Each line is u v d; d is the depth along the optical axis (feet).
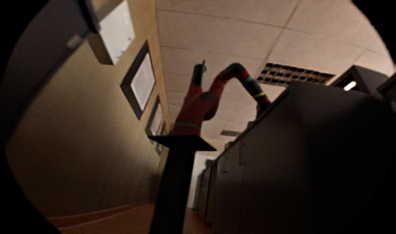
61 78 2.578
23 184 1.968
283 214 1.530
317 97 1.794
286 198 1.564
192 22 6.518
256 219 2.048
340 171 1.331
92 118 3.724
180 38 7.316
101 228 3.686
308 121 1.599
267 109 2.456
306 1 5.095
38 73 1.083
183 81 10.162
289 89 1.956
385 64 6.703
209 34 6.965
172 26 6.782
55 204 2.705
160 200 2.043
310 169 1.336
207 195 6.394
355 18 5.154
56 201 2.742
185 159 2.332
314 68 7.922
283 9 5.532
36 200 2.208
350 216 1.105
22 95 0.983
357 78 2.188
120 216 5.725
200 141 2.367
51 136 2.568
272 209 1.753
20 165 1.952
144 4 5.041
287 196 1.558
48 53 1.127
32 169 2.192
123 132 5.666
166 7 6.013
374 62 6.813
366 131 1.597
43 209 2.343
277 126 2.100
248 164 2.829
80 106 3.225
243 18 6.104
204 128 16.828
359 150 1.462
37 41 0.993
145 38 5.901
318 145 1.459
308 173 1.347
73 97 2.971
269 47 7.200
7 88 0.845
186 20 6.460
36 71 1.061
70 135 3.056
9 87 0.861
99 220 4.394
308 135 1.510
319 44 6.623
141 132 7.725
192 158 2.417
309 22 5.808
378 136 1.575
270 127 2.291
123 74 4.850
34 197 2.172
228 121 14.735
